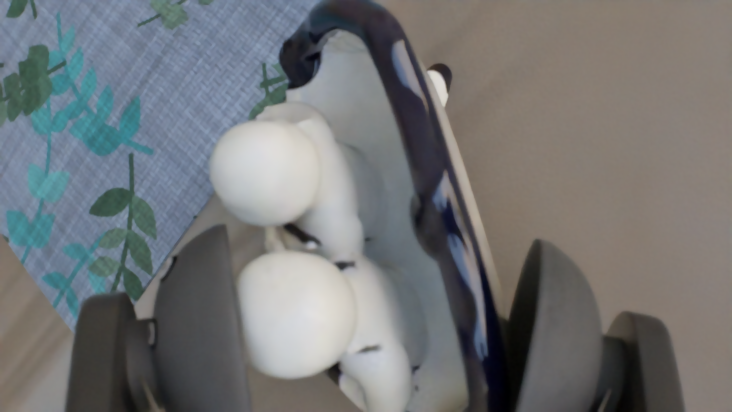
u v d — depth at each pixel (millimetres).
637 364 73
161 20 195
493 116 165
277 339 67
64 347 204
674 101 151
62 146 205
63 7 210
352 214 92
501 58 165
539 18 162
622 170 154
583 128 158
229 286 69
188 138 189
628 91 154
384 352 87
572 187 158
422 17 172
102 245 197
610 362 79
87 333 69
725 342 144
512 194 162
